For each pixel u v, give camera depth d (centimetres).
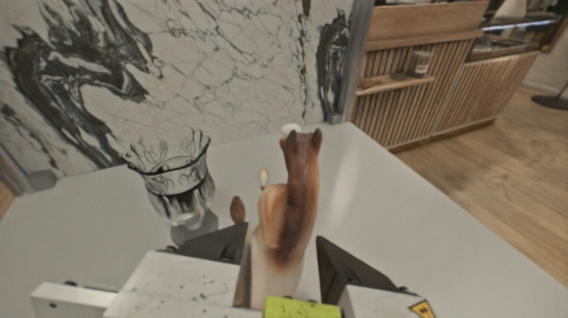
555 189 170.5
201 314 8.9
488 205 158.7
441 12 139.4
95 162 66.3
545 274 44.6
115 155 67.3
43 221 53.8
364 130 167.9
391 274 44.5
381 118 169.7
